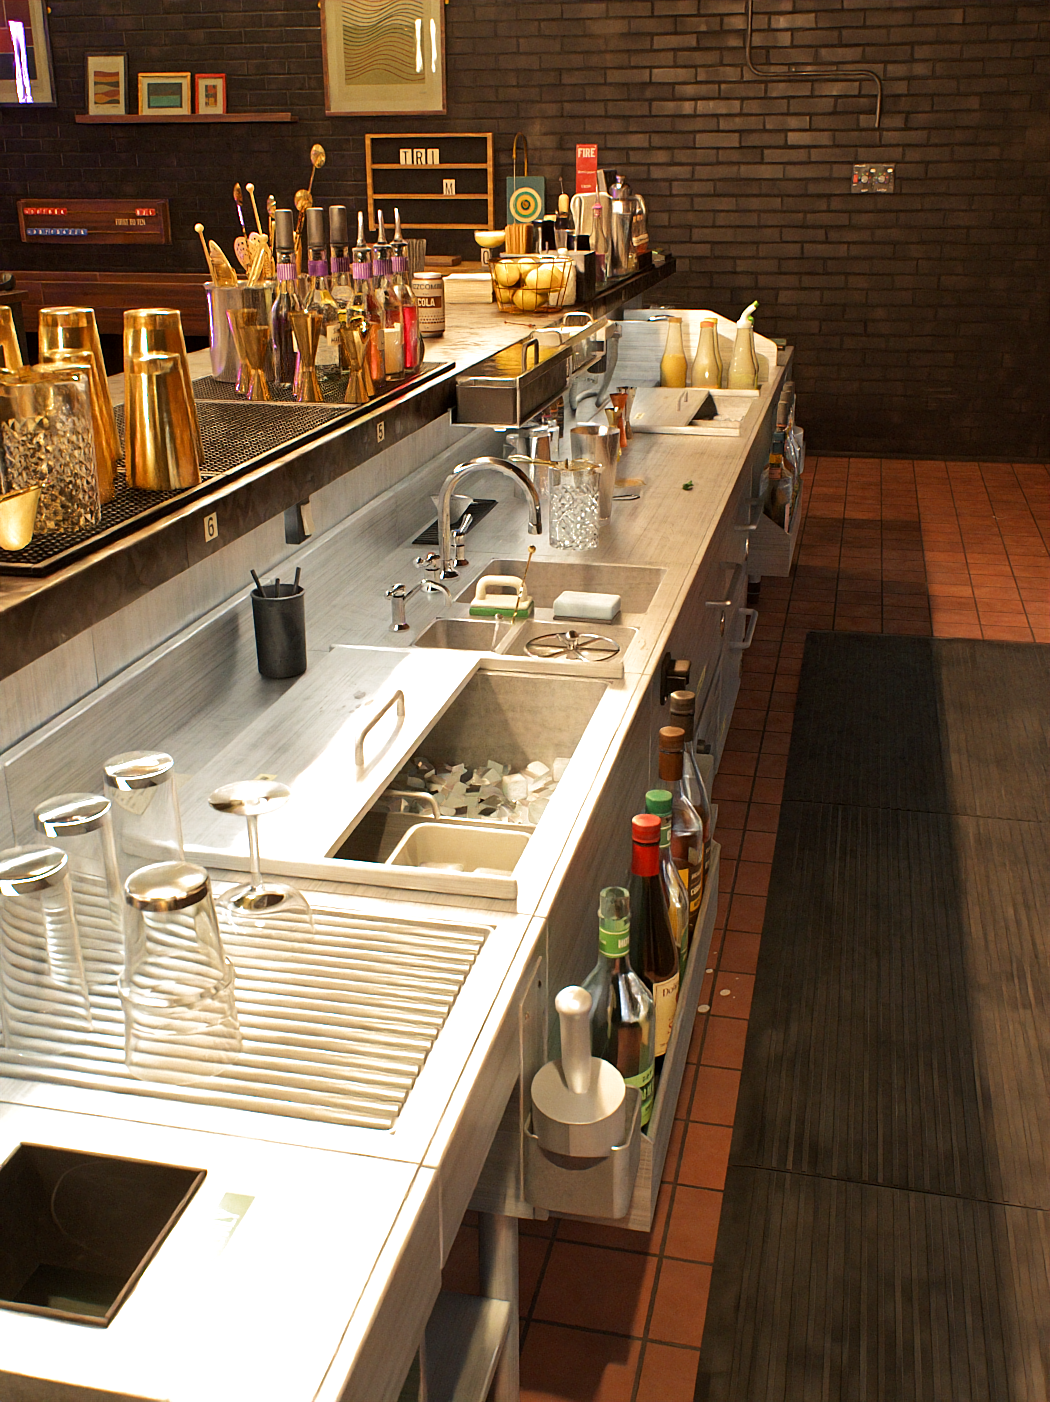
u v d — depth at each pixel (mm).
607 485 2621
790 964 2688
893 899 2920
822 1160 2167
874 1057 2411
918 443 7058
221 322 2249
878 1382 1776
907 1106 2285
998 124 6502
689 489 2938
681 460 3216
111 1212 1000
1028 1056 2410
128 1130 1015
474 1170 1082
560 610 2109
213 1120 1025
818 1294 1914
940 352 6892
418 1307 949
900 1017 2522
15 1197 993
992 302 6762
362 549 2336
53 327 1640
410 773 1935
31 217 7691
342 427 1963
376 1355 861
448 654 1920
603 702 1799
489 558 2447
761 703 3974
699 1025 2509
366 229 7318
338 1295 867
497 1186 1415
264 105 7224
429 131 7081
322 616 2145
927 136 6585
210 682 1808
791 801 3366
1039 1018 2517
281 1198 948
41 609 1234
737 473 3083
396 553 2482
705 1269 1963
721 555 2825
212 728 1727
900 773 3511
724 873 3037
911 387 6975
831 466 6965
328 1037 1134
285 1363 819
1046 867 3046
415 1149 993
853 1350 1825
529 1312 1892
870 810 3311
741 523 3282
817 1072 2373
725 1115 2274
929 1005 2554
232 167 7369
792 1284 1931
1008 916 2852
